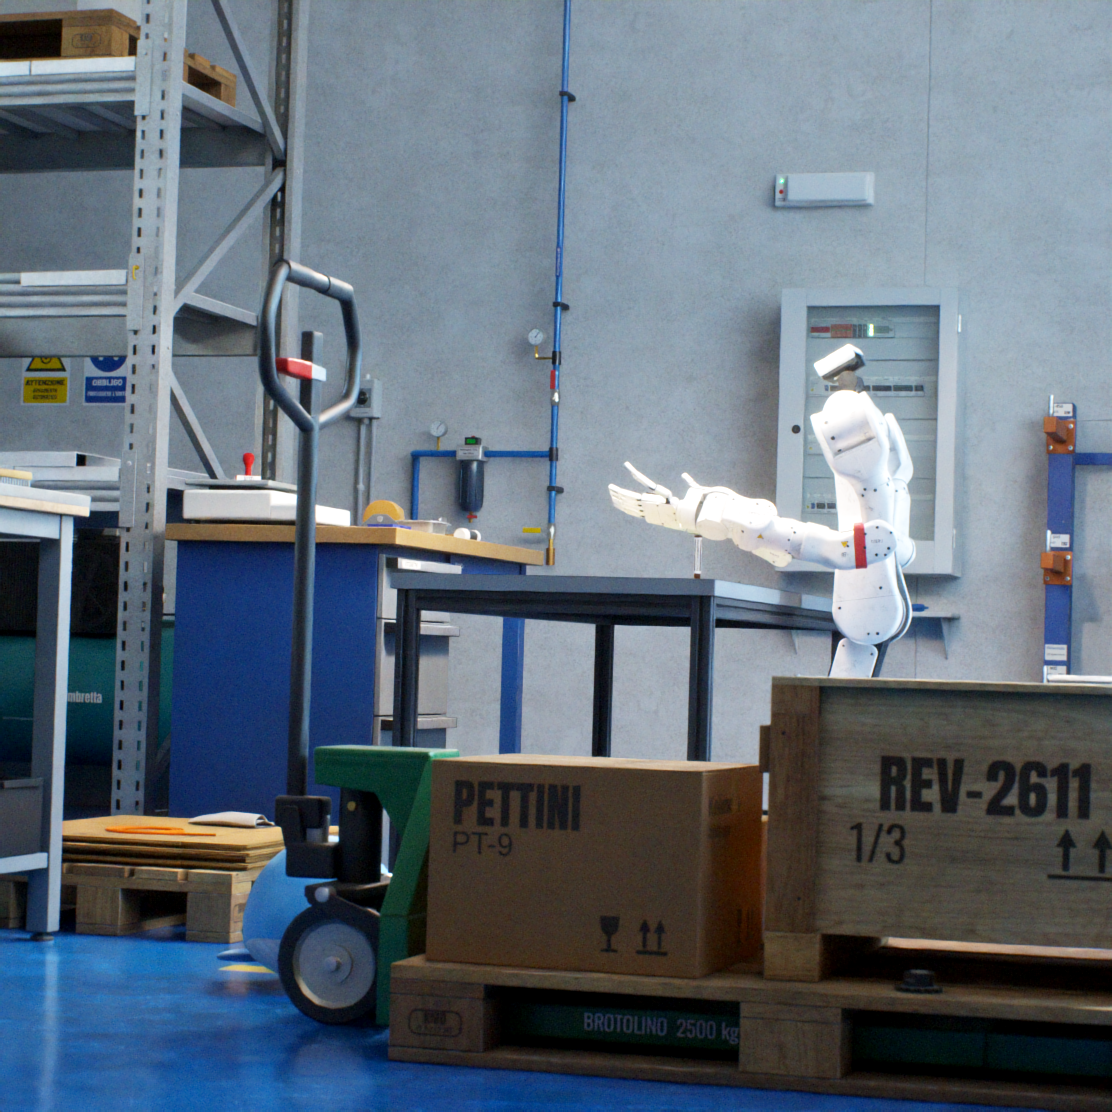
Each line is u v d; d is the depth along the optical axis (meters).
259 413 7.502
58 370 9.988
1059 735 3.745
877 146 9.126
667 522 6.041
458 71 9.581
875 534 5.886
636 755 9.276
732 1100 3.633
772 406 9.192
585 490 9.373
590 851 3.871
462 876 3.933
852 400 5.933
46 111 7.460
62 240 10.011
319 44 9.743
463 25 9.584
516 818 3.910
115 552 9.347
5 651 9.367
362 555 6.324
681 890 3.824
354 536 6.300
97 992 4.557
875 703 3.822
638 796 3.852
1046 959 4.212
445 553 6.750
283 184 7.585
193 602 6.445
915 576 9.022
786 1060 3.725
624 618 7.087
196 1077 3.685
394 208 9.629
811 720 3.828
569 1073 3.816
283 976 4.266
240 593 6.411
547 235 9.456
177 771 6.438
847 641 6.103
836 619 6.059
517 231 9.489
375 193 9.653
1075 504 8.878
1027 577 8.913
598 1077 3.800
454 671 9.483
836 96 9.175
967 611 8.966
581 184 9.428
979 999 3.670
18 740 9.352
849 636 6.050
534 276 9.463
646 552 9.299
